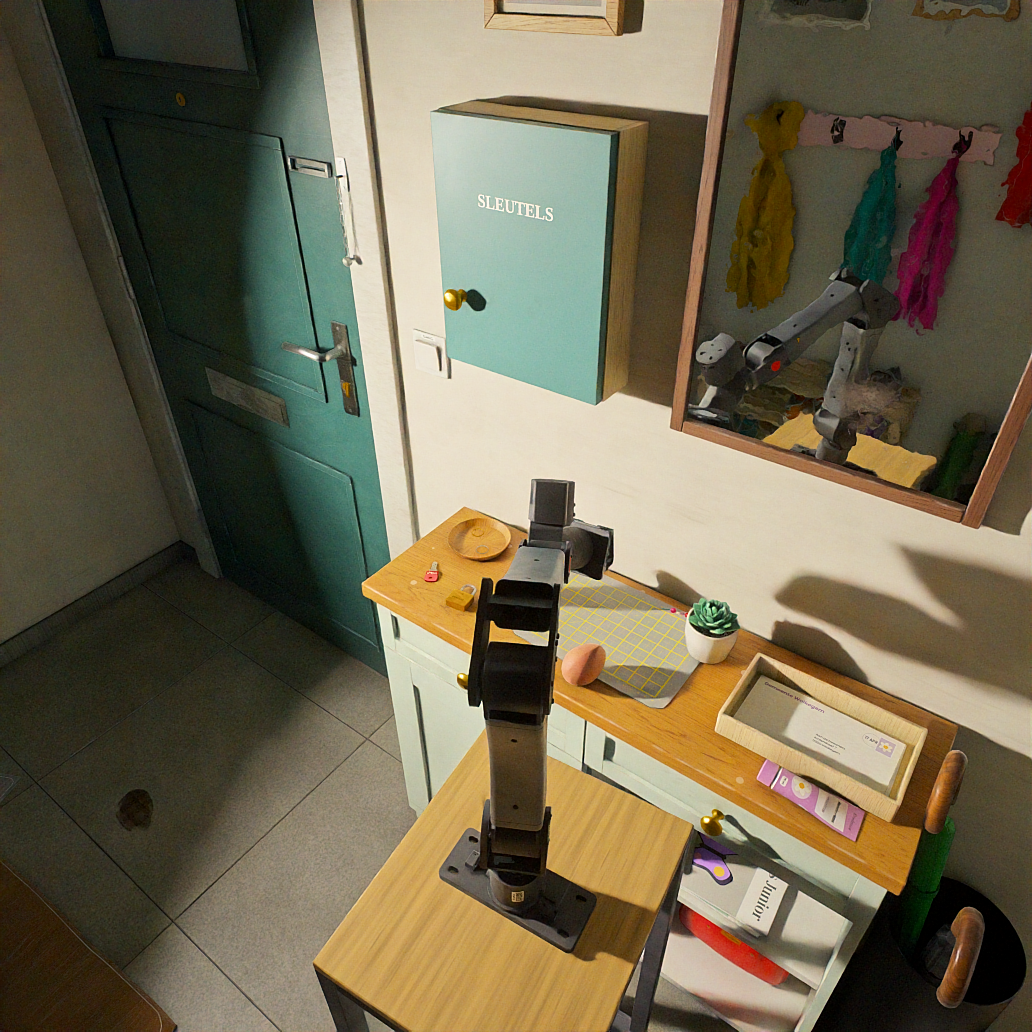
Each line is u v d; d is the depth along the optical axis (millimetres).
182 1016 1567
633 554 1410
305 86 1331
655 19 941
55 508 2303
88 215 1958
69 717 2174
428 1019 847
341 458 1837
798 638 1277
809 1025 1319
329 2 1196
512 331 1196
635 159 1010
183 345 2025
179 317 1967
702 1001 1504
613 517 1395
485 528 1547
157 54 1555
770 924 1333
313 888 1776
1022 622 1035
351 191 1366
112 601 2556
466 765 1107
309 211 1481
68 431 2253
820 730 1136
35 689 2257
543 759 805
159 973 1632
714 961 1560
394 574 1442
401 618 1436
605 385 1169
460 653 1386
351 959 898
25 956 1655
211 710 2190
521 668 716
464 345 1273
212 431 2164
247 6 1321
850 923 1171
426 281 1386
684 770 1116
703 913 1369
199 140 1574
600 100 1031
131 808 1943
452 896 956
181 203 1719
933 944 1064
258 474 2126
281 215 1535
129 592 2591
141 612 2513
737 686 1166
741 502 1212
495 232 1123
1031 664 1057
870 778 1070
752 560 1255
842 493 1101
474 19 1083
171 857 1839
